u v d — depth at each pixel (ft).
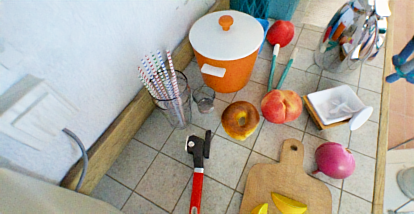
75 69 1.136
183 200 1.442
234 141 1.666
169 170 1.564
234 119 1.684
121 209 1.431
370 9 1.489
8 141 0.964
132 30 1.407
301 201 1.347
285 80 1.985
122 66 1.440
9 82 0.888
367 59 1.576
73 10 1.020
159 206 1.429
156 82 1.463
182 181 1.514
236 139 1.651
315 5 2.656
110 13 1.210
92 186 1.487
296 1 2.341
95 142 1.461
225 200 1.428
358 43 1.640
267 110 1.581
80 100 1.233
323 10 2.579
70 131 1.159
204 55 1.521
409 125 4.790
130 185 1.518
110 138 1.480
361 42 1.631
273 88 1.940
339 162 1.308
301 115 1.765
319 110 1.701
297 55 2.161
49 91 0.926
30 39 0.902
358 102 1.633
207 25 1.666
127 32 1.374
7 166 0.998
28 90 0.866
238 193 1.448
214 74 1.563
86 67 1.192
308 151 1.588
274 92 1.606
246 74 1.758
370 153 1.554
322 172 1.423
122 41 1.363
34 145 0.950
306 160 1.551
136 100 1.622
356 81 1.933
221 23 1.526
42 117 0.928
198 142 1.599
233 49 1.507
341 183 1.449
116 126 1.502
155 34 1.635
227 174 1.525
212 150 1.634
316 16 2.514
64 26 1.008
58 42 1.009
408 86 5.393
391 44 2.172
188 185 1.496
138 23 1.434
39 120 0.921
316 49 2.001
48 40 0.966
